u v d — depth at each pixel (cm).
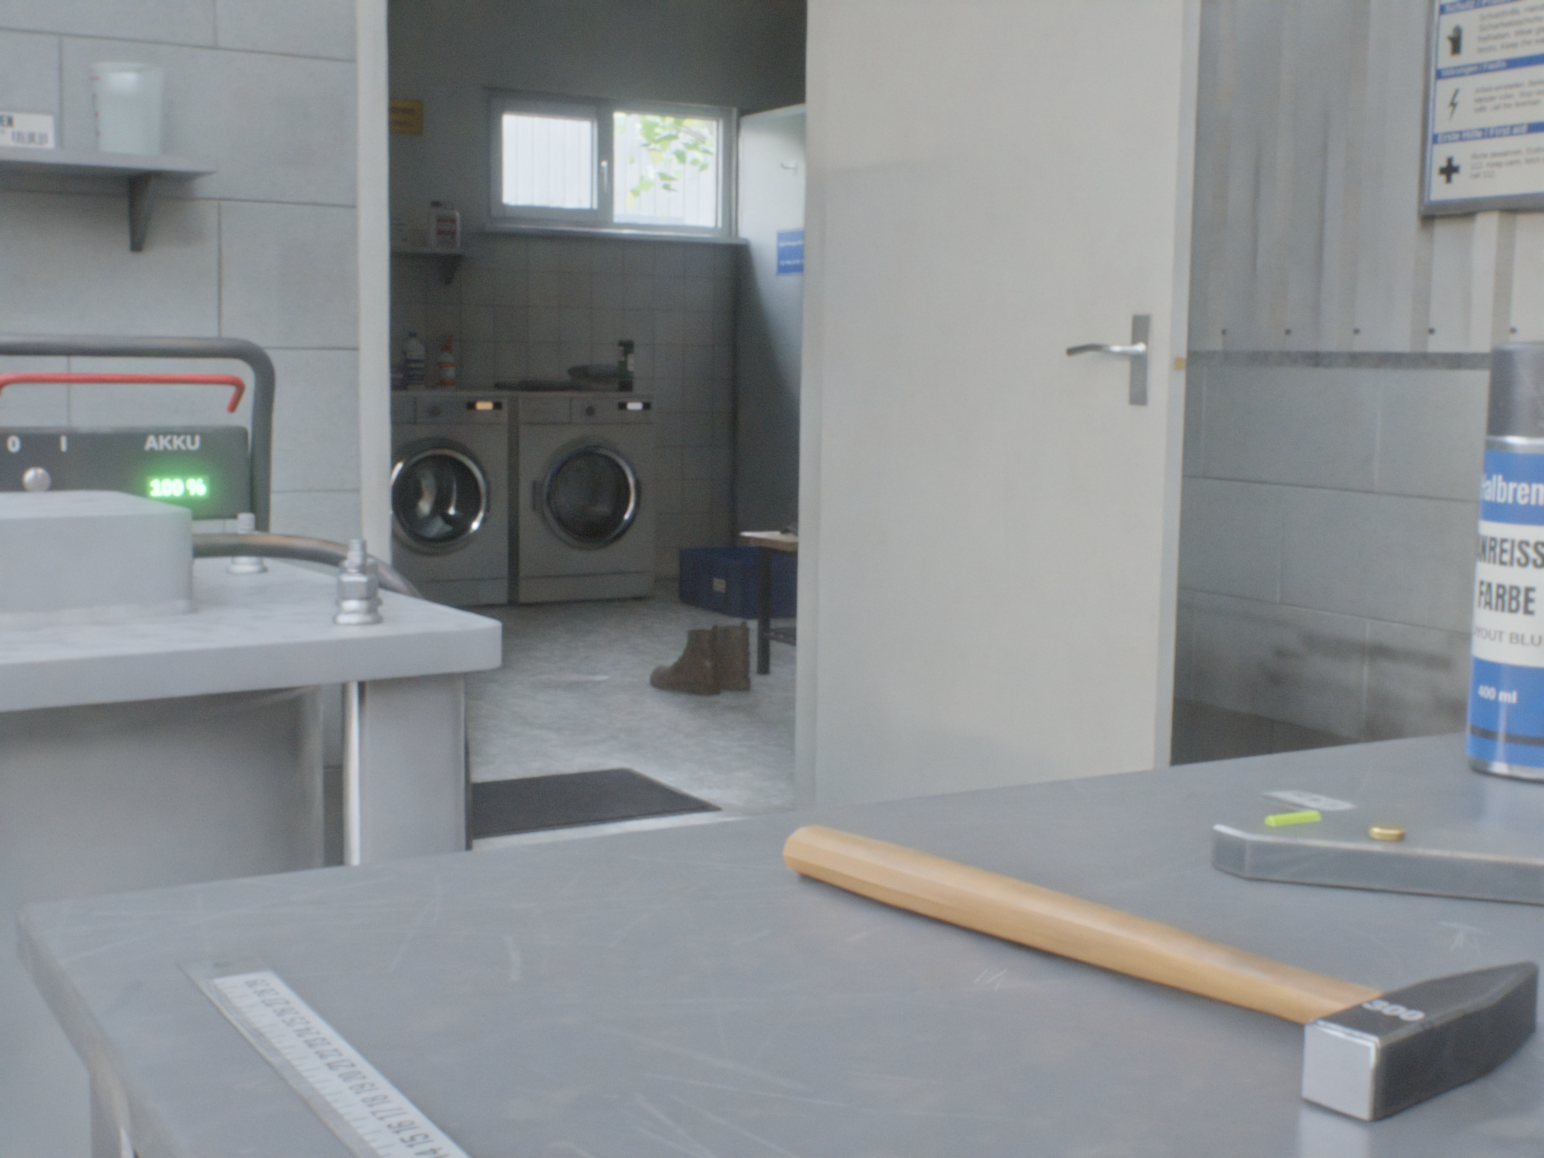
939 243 359.9
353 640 103.2
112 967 62.4
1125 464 323.9
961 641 360.9
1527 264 354.6
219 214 329.6
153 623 107.1
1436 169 366.3
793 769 473.8
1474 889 72.6
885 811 85.7
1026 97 338.6
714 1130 50.0
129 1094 52.9
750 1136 49.7
